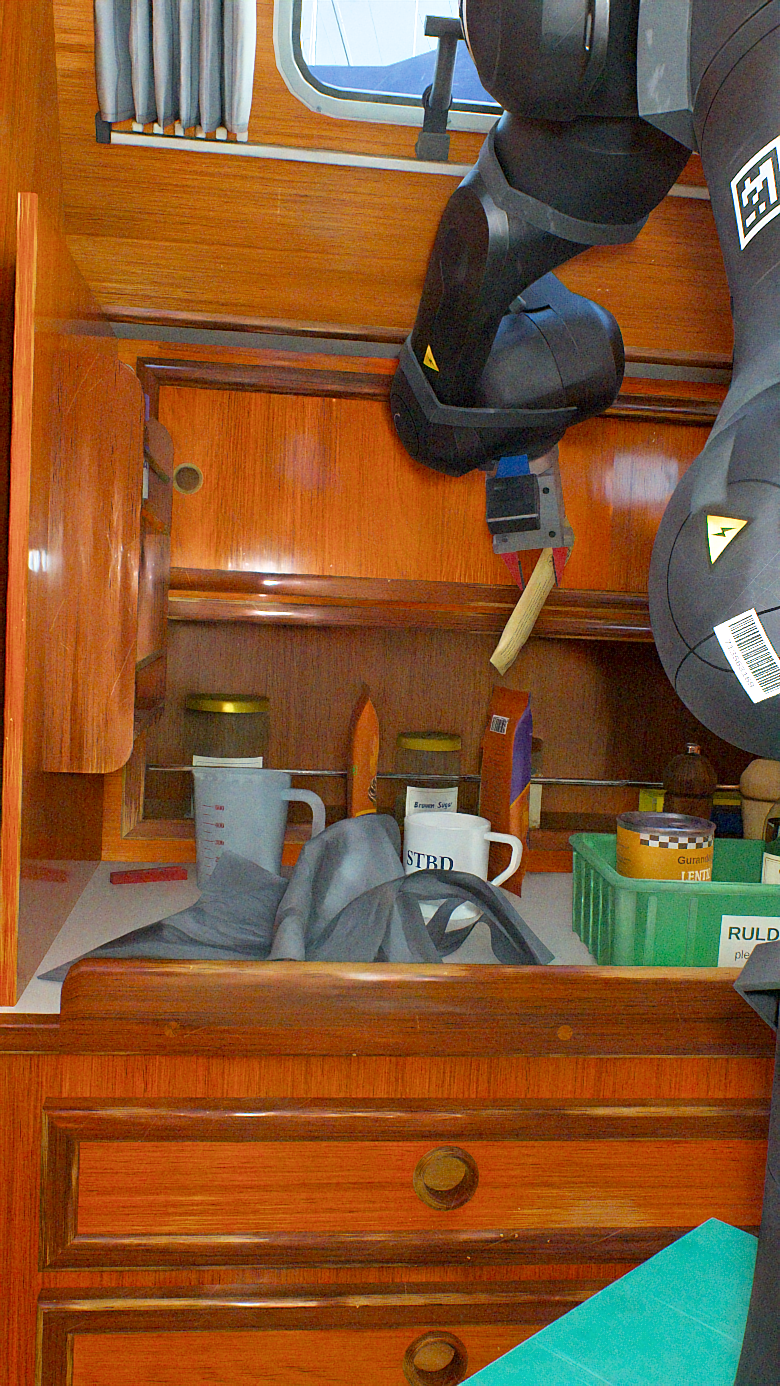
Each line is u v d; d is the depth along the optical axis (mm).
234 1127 749
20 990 771
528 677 1499
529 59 481
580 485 1207
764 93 368
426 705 1487
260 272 1031
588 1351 507
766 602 281
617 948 852
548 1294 786
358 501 1183
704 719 318
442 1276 795
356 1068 776
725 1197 799
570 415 874
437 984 756
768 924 850
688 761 1149
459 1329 786
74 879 991
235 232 1010
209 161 975
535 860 1218
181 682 1450
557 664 1502
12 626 737
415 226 1018
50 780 853
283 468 1171
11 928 752
